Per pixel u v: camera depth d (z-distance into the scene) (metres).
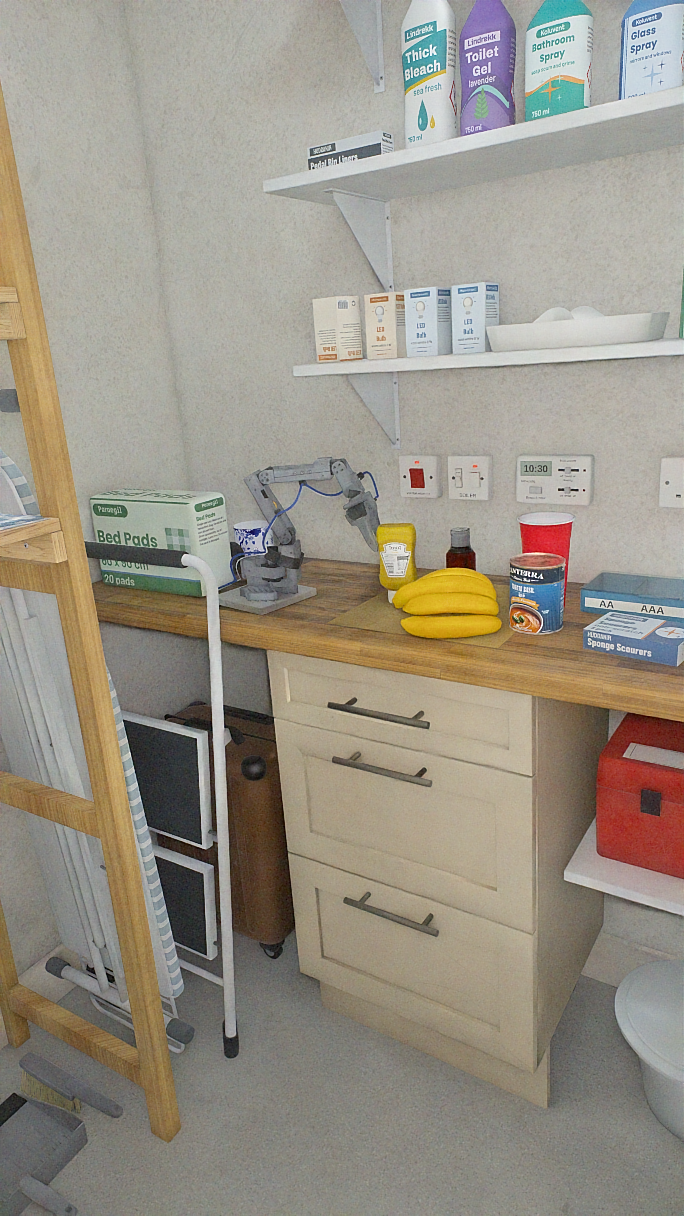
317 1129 1.496
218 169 1.714
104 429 1.785
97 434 1.771
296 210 1.644
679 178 1.276
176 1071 1.637
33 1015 1.641
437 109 1.306
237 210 1.718
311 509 1.843
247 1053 1.664
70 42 1.623
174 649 2.044
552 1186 1.373
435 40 1.278
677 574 1.450
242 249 1.739
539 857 1.305
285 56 1.563
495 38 1.223
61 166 1.631
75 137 1.652
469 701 1.254
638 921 1.702
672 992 1.484
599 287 1.381
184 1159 1.461
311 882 1.573
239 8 1.585
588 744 1.490
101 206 1.720
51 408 1.108
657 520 1.441
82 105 1.658
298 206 1.639
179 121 1.731
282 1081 1.596
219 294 1.805
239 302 1.783
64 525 1.145
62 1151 1.458
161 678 2.017
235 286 1.776
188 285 1.844
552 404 1.480
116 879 1.333
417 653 1.262
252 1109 1.544
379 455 1.706
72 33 1.624
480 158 1.239
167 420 1.940
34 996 1.662
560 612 1.300
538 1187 1.373
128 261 1.794
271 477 1.460
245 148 1.665
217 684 1.480
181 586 1.639
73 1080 1.555
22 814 1.715
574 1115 1.489
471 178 1.387
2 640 1.394
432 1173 1.405
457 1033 1.479
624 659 1.178
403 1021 1.642
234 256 1.755
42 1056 1.699
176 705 2.073
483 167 1.306
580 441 1.473
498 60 1.231
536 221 1.405
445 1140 1.459
